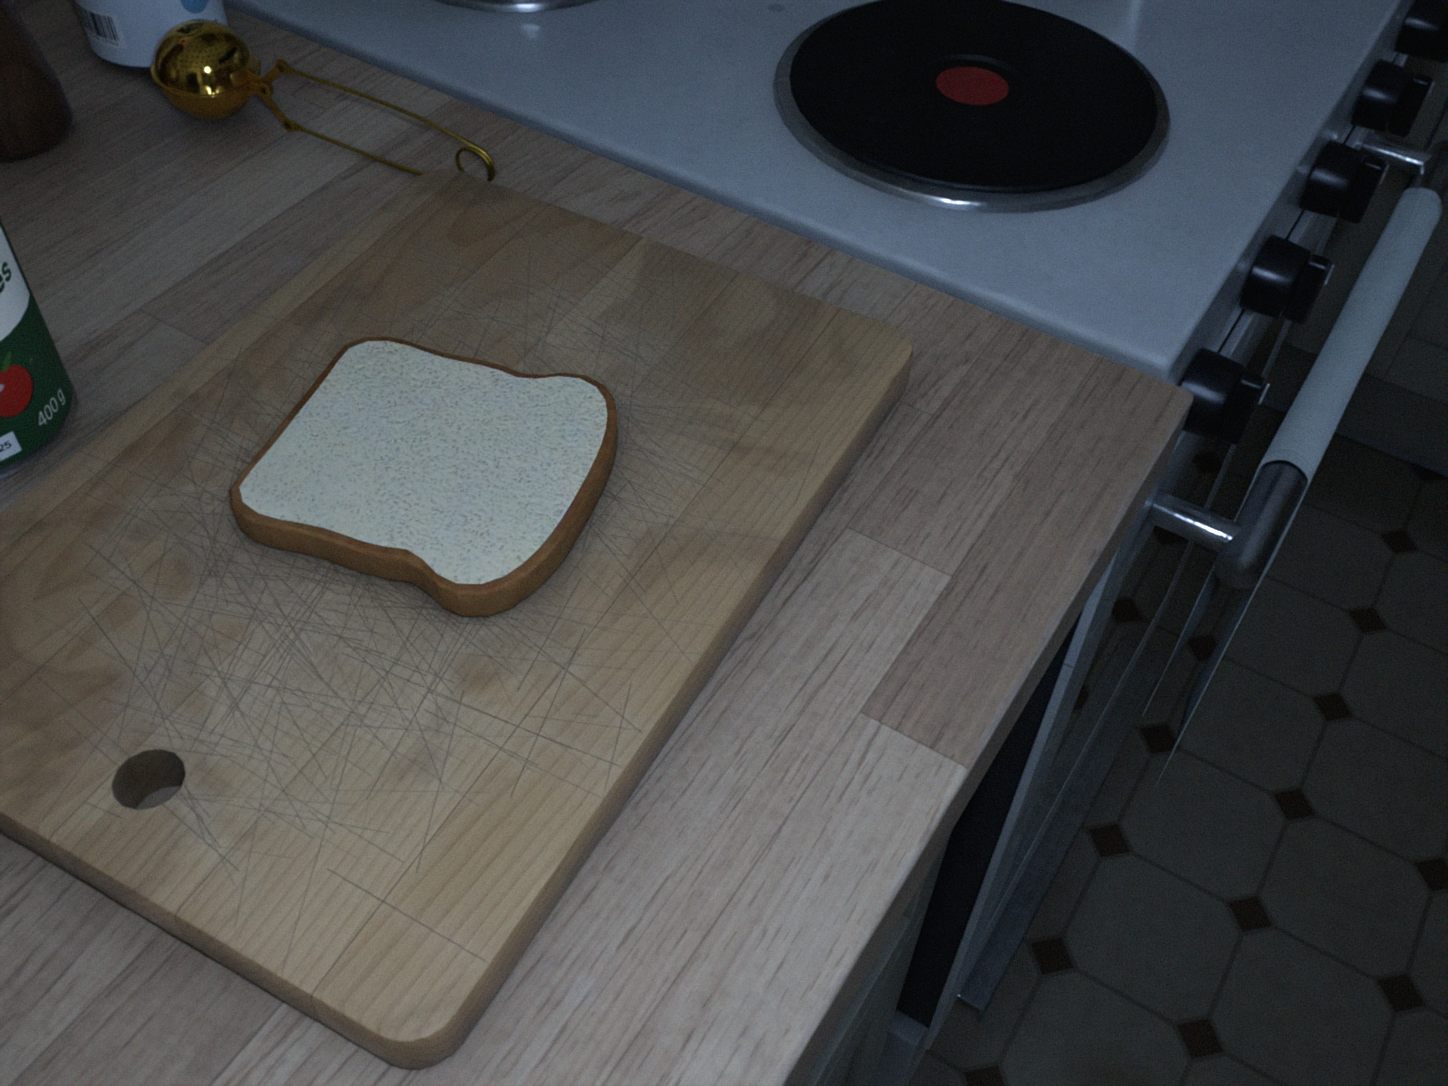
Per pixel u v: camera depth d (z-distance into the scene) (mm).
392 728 399
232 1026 360
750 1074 356
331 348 508
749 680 440
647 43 700
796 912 387
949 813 421
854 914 387
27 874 386
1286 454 705
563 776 390
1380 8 755
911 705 436
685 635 426
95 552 439
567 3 721
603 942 379
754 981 373
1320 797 1482
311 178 614
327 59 682
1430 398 1765
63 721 396
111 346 535
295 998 354
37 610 423
